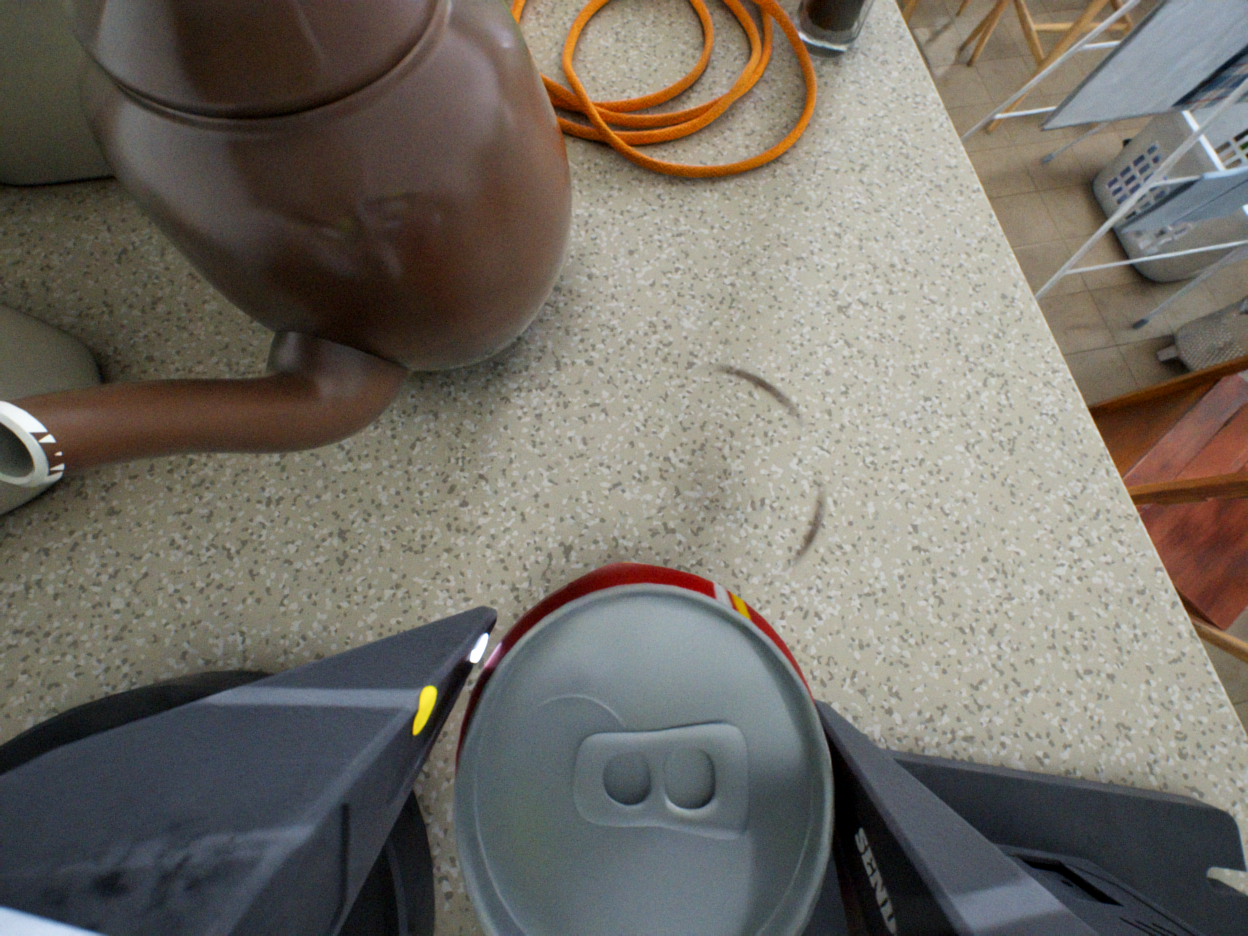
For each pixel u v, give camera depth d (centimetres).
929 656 18.2
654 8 26.8
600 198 23.2
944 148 24.9
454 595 18.1
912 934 5.1
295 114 9.4
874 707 17.6
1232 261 128.2
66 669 16.9
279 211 10.1
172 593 17.7
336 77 9.2
